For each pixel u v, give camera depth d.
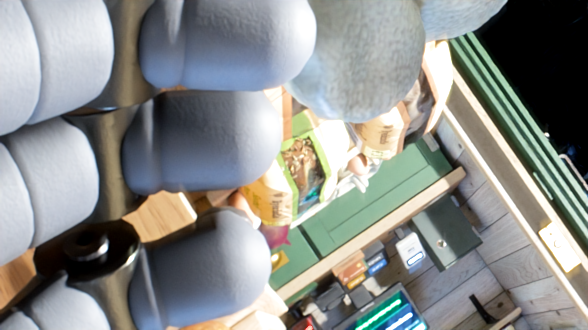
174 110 0.083
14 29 0.059
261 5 0.076
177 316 0.086
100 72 0.068
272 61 0.077
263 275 0.091
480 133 2.652
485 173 2.635
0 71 0.058
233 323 0.803
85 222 0.081
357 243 2.658
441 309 3.273
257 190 0.939
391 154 1.170
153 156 0.081
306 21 0.079
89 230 0.085
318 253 2.654
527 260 2.810
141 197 0.085
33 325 0.074
